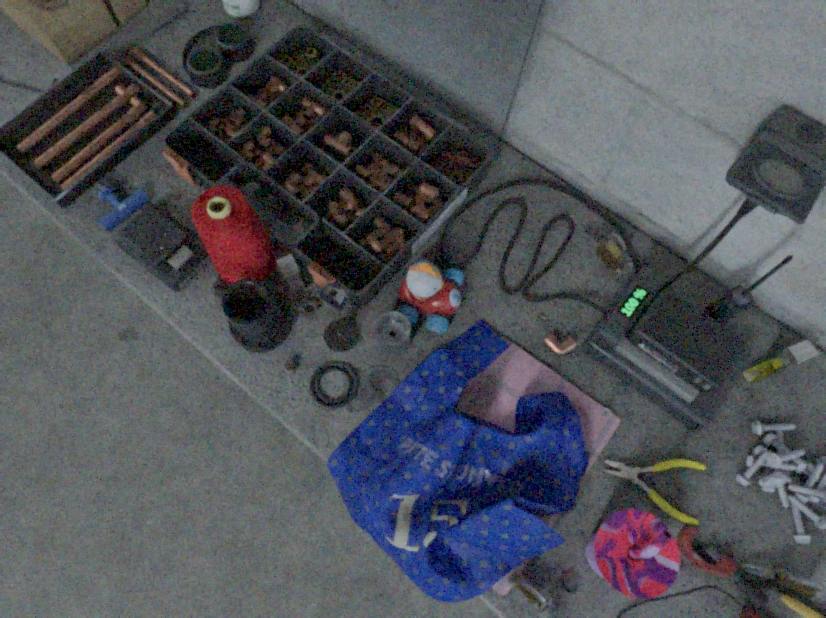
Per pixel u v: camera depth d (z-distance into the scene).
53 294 1.727
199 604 1.429
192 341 0.849
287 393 0.819
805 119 0.606
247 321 0.764
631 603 0.722
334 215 0.880
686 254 0.888
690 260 0.891
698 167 0.756
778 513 0.760
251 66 0.964
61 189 0.937
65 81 0.989
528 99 0.869
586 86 0.780
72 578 1.450
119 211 0.901
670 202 0.832
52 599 1.434
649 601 0.705
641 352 0.778
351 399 0.811
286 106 0.964
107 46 1.048
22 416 1.596
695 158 0.749
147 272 0.887
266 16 1.073
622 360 0.791
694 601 0.723
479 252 0.897
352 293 0.815
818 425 0.801
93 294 1.727
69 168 0.936
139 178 0.947
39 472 1.543
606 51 0.720
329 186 0.900
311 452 1.560
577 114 0.826
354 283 0.875
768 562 0.739
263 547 1.475
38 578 1.451
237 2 1.036
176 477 1.537
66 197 0.913
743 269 0.834
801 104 0.610
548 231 0.910
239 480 1.534
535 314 0.860
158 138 0.976
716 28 0.611
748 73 0.623
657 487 0.772
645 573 0.652
